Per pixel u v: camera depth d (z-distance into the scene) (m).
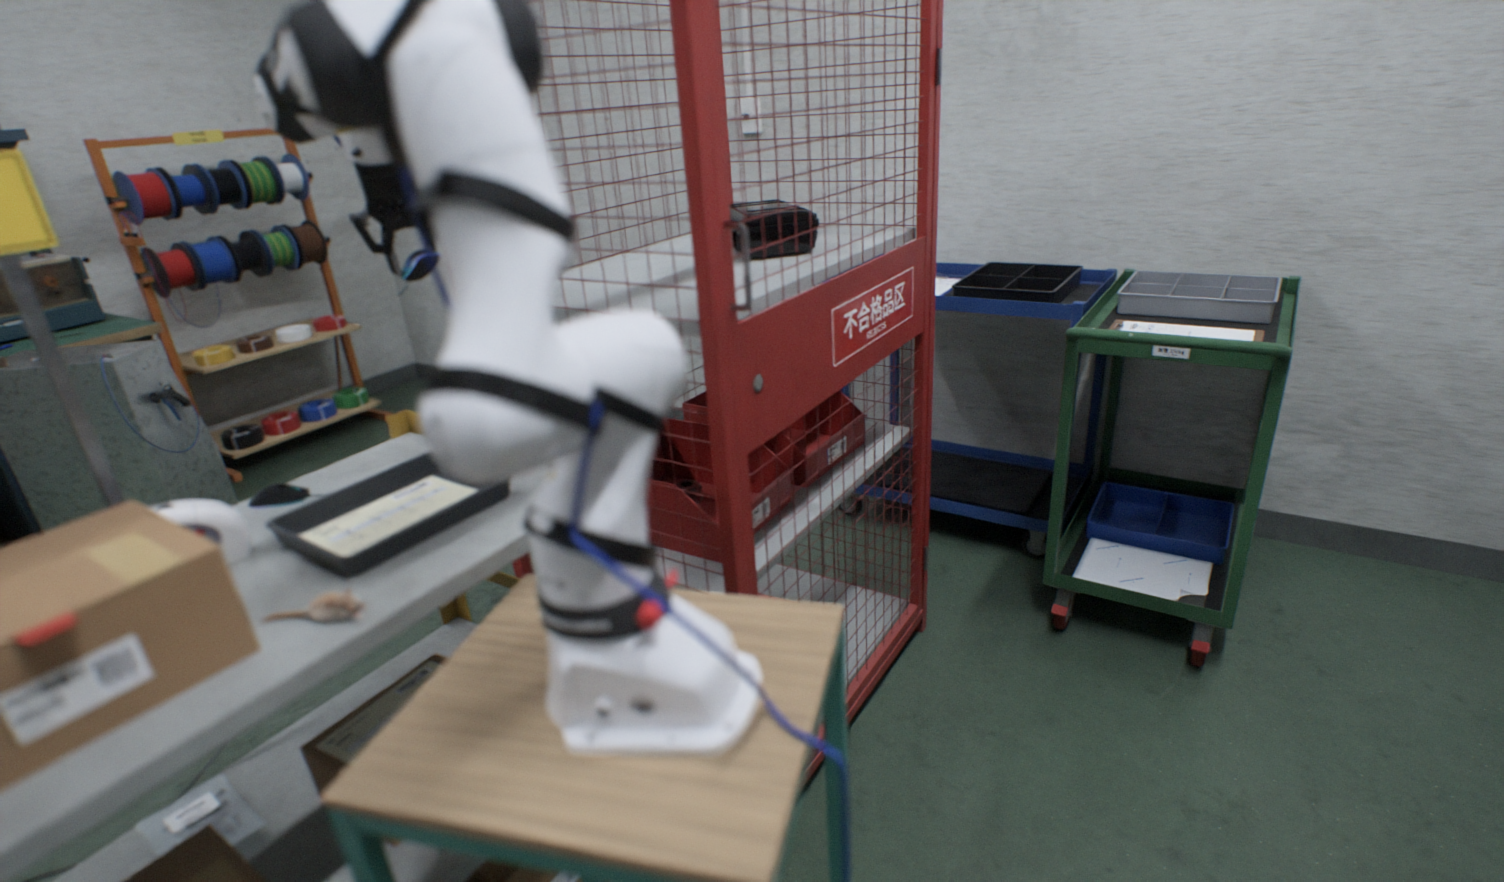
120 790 0.713
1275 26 2.122
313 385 4.357
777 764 0.739
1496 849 1.558
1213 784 1.744
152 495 2.623
